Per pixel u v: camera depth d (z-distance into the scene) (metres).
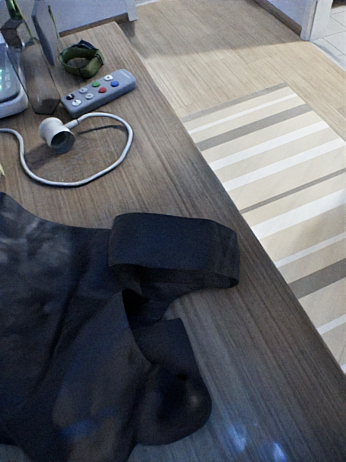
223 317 0.356
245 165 1.524
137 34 2.218
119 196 0.456
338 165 1.480
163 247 0.332
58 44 0.683
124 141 0.512
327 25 2.112
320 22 1.949
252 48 2.023
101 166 0.488
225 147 1.594
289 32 2.093
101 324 0.264
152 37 2.181
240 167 1.520
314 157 1.516
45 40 0.591
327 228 1.316
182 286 0.375
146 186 0.461
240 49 2.027
